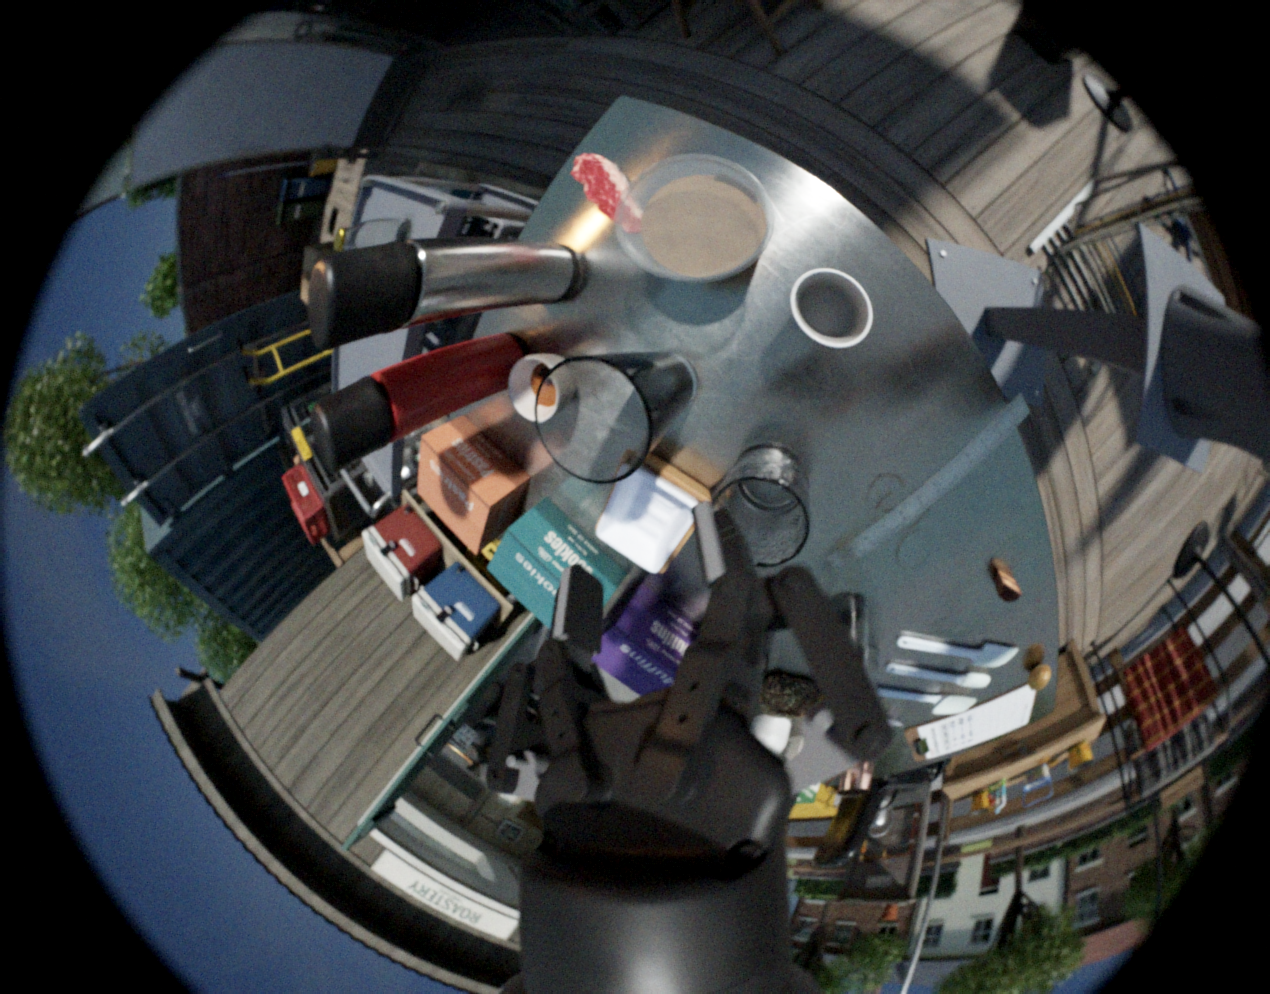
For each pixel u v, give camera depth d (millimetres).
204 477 779
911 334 193
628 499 391
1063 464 509
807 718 68
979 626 284
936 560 286
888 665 383
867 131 295
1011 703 286
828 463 300
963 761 947
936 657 341
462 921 686
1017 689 272
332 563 3146
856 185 472
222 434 828
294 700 943
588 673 132
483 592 1729
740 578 98
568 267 266
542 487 482
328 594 1407
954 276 486
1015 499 199
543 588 464
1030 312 273
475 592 1700
